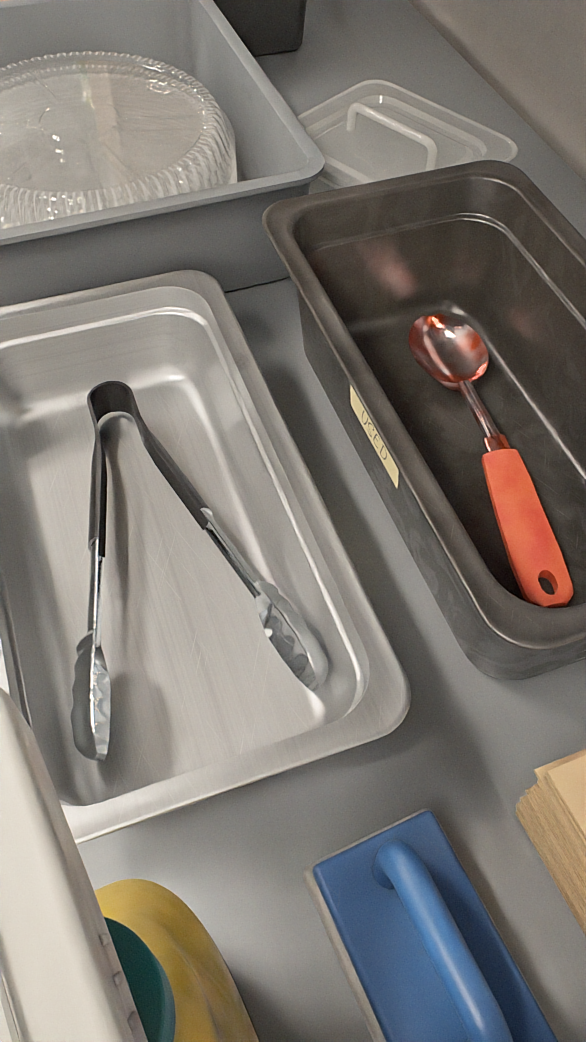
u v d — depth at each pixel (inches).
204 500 19.37
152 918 9.06
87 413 20.95
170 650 17.06
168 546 18.59
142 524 18.93
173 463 18.65
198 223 21.41
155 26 28.33
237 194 20.74
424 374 21.90
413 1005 12.68
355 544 18.74
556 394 20.45
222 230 21.86
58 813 5.33
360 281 21.73
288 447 17.06
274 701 16.43
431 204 20.86
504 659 15.49
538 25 31.05
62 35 27.53
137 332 20.62
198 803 15.26
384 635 14.50
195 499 17.90
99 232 20.56
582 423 19.75
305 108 29.98
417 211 20.88
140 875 14.52
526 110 33.08
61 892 4.58
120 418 20.87
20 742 5.07
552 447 20.44
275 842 14.88
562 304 19.50
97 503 17.83
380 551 18.63
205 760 15.71
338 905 13.48
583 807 13.20
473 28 35.09
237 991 10.12
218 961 9.89
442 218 21.30
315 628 16.49
